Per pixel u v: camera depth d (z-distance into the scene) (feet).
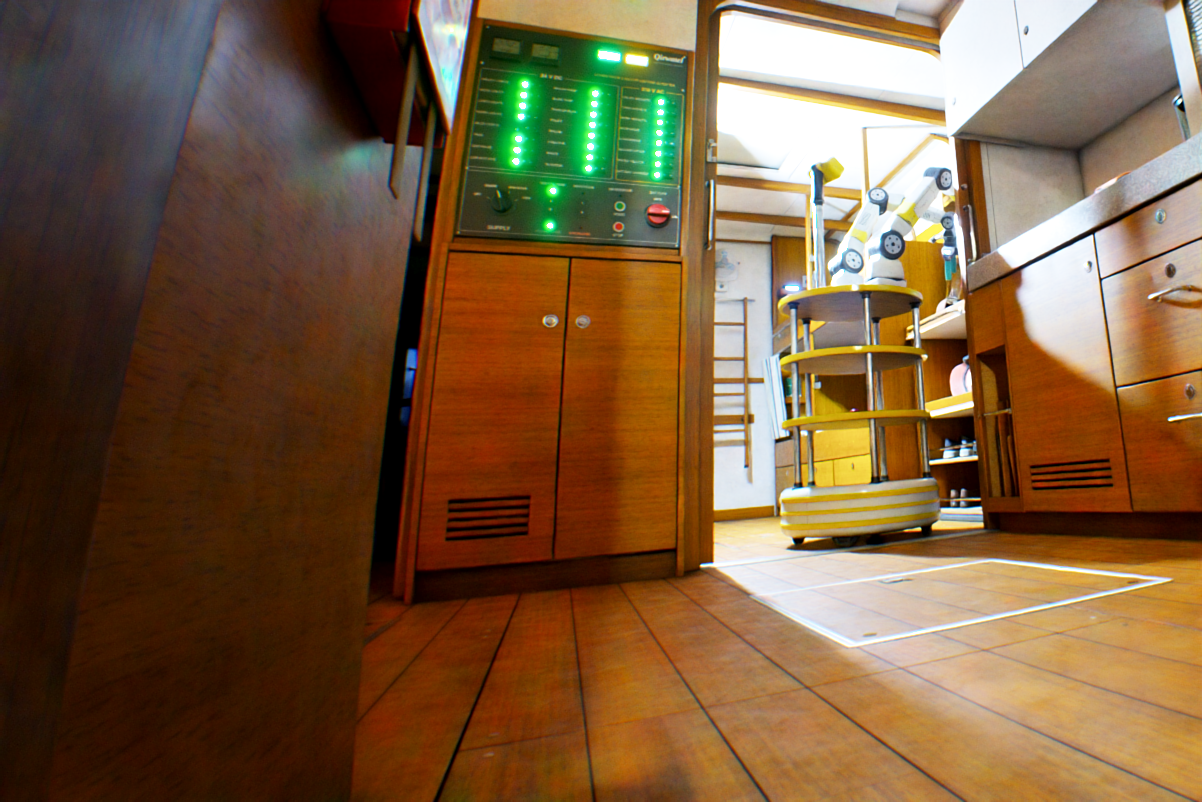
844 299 9.286
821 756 1.986
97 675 0.751
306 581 1.452
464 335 6.220
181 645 0.941
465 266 6.384
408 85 1.478
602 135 7.335
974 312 9.070
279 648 1.306
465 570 5.781
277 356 1.260
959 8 9.849
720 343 17.538
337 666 1.676
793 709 2.432
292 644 1.374
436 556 5.642
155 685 0.873
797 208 17.239
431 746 2.198
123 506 0.802
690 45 8.124
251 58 1.068
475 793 1.821
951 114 9.832
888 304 9.772
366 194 1.754
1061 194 10.515
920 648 3.171
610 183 7.250
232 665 1.104
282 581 1.318
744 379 17.182
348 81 1.542
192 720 0.971
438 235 6.707
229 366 1.071
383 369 2.035
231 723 1.098
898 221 9.786
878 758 1.943
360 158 1.681
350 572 1.775
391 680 3.073
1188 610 3.398
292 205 1.286
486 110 6.893
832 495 8.157
